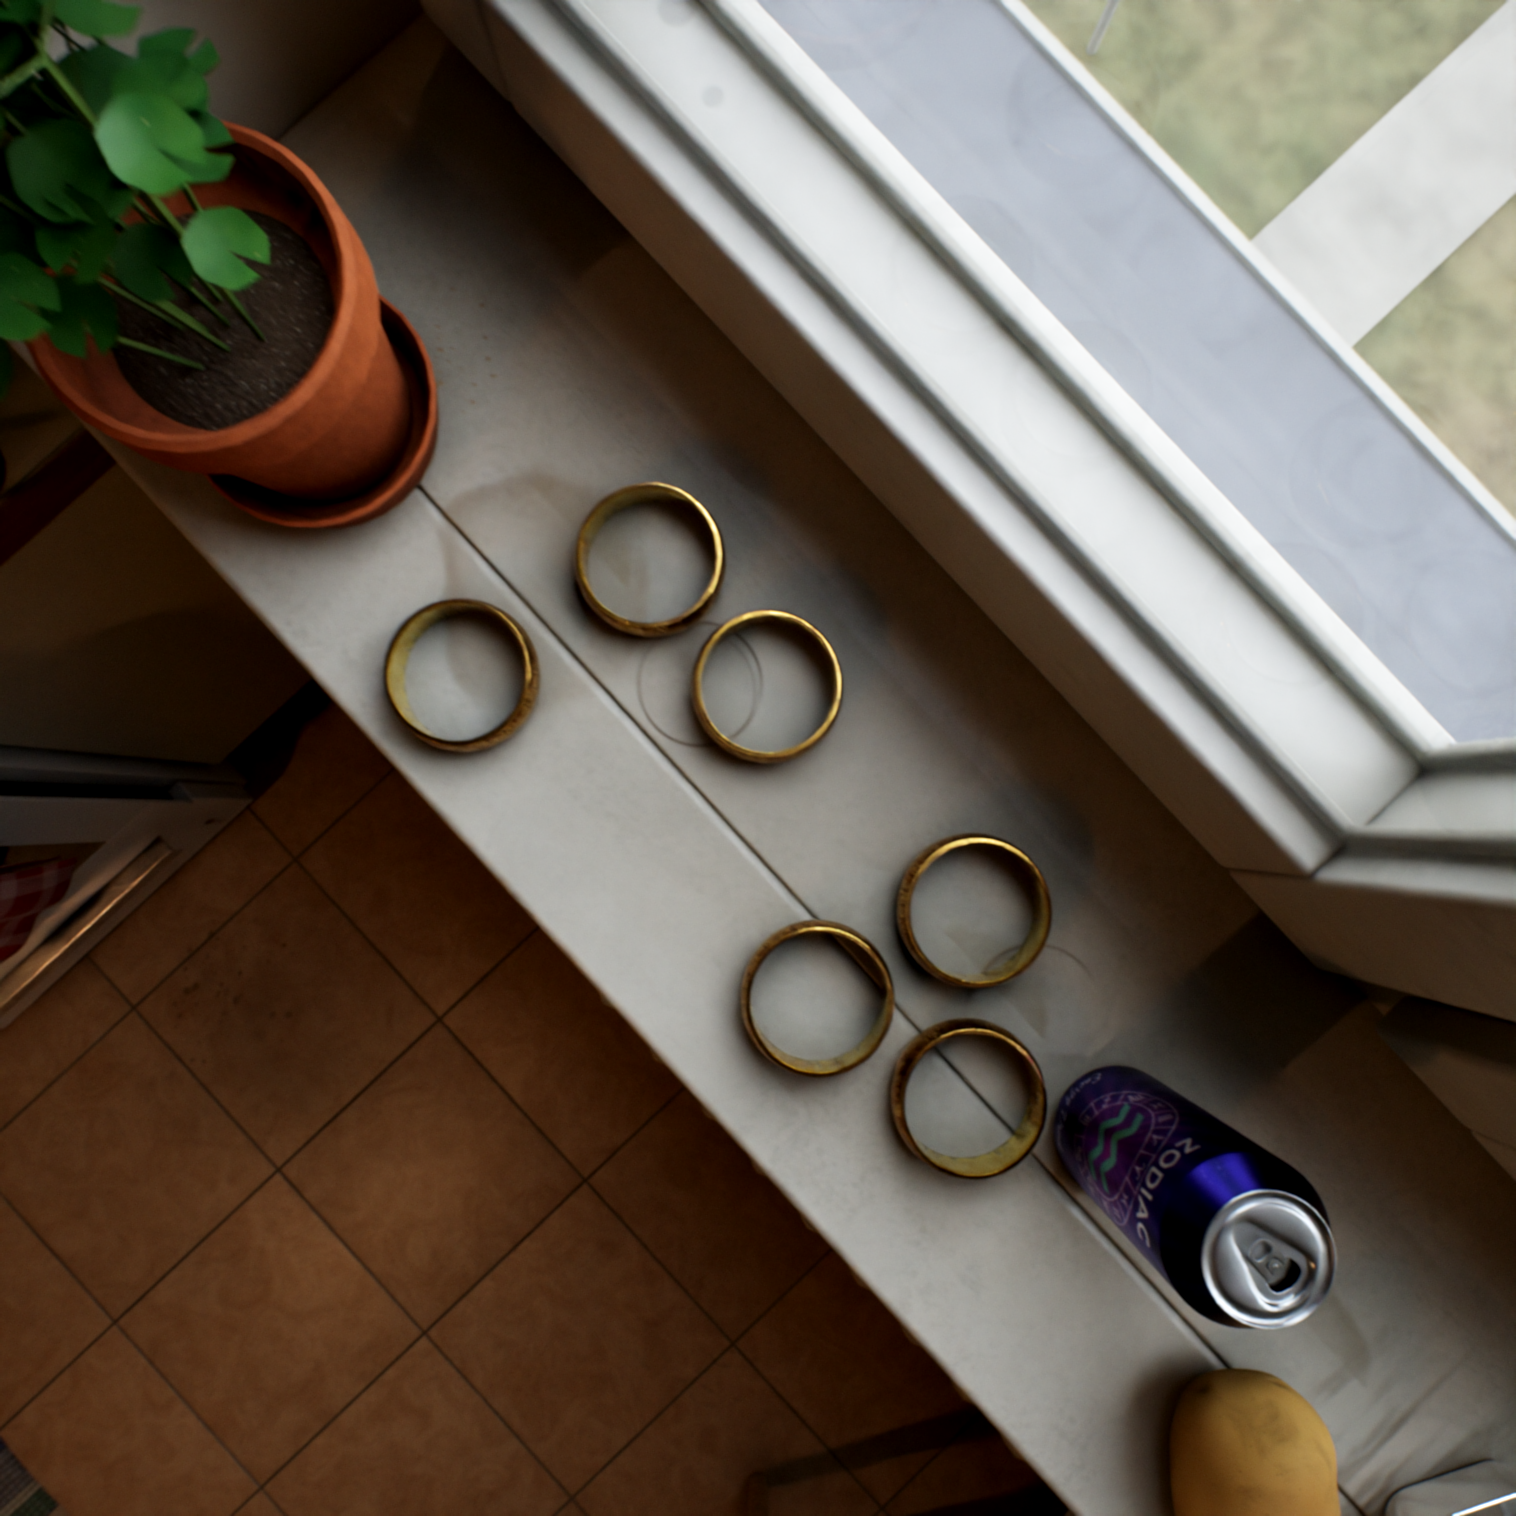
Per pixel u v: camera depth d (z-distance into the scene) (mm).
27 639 789
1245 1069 406
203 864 1332
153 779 1101
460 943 1330
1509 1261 404
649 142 316
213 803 1197
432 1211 1316
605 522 411
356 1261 1313
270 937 1329
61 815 932
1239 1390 372
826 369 317
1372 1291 403
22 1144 1316
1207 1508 360
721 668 411
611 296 417
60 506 703
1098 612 311
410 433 404
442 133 419
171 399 323
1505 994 261
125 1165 1315
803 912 408
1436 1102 406
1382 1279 403
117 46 344
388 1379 1307
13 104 242
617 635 411
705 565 412
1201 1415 371
